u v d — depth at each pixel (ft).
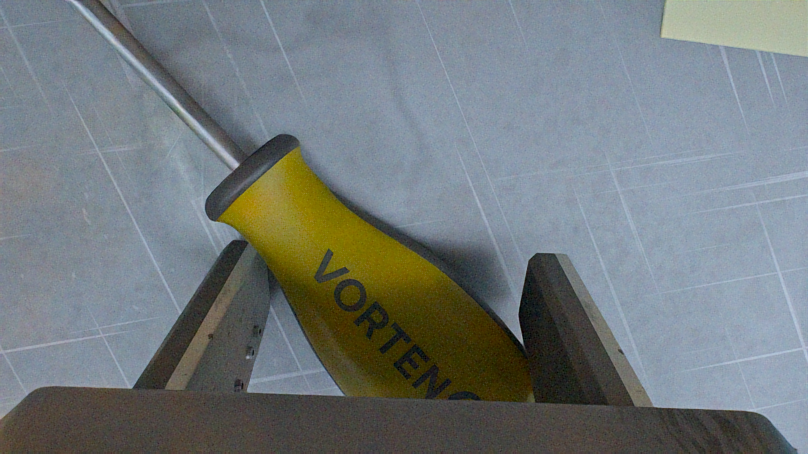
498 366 0.392
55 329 0.457
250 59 0.451
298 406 0.224
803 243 0.524
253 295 0.405
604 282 0.506
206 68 0.448
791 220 0.520
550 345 0.363
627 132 0.493
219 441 0.208
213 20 0.445
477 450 0.210
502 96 0.477
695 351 0.524
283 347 0.480
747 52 0.498
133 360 0.467
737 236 0.516
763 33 0.494
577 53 0.480
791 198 0.518
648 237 0.506
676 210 0.506
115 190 0.450
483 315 0.401
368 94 0.465
